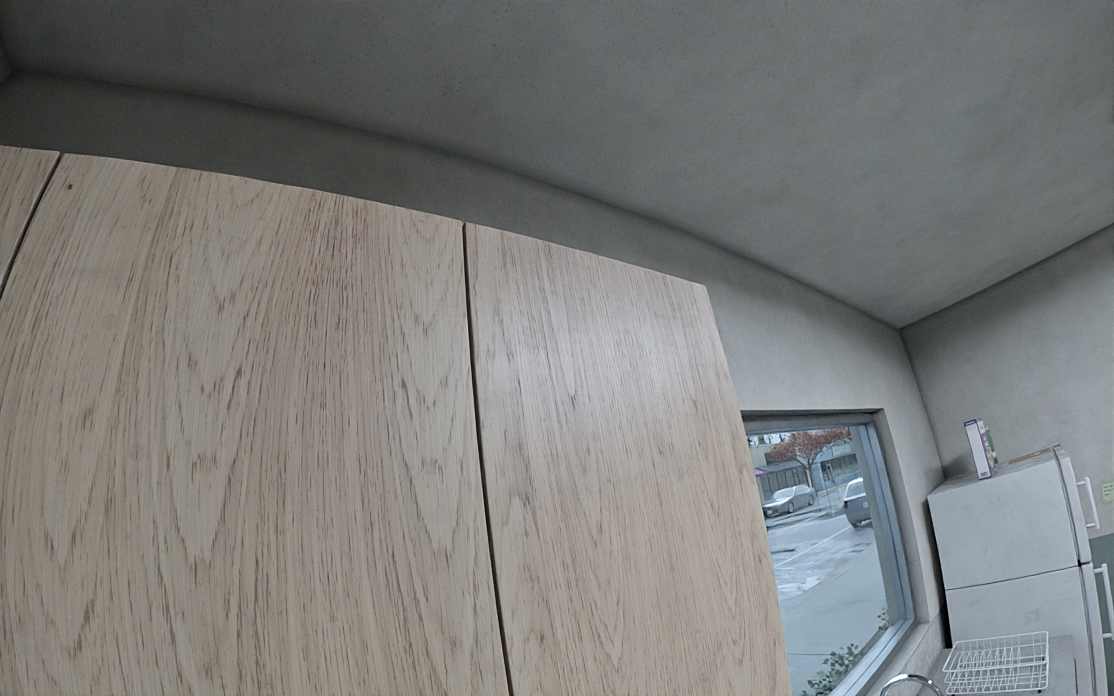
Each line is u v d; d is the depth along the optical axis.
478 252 0.414
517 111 0.835
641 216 1.216
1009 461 1.748
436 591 0.281
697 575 0.411
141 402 0.219
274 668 0.206
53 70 0.452
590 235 1.056
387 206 0.377
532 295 0.430
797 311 1.598
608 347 0.460
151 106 0.565
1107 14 0.482
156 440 0.218
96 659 0.150
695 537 0.428
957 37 0.647
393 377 0.325
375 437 0.301
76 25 0.410
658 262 1.172
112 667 0.154
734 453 0.512
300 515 0.253
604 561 0.362
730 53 0.739
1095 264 1.531
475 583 0.298
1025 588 1.252
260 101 0.682
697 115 0.890
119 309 0.226
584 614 0.332
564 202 1.052
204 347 0.254
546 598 0.321
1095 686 0.873
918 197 1.219
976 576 1.454
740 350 1.241
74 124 0.473
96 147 0.491
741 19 0.667
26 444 0.166
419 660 0.255
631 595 0.362
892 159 1.042
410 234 0.380
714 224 1.293
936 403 2.340
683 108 0.869
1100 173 1.046
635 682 0.329
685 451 0.466
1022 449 1.848
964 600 1.472
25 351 0.180
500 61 0.720
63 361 0.194
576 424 0.401
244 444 0.249
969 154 1.009
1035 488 1.311
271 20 0.547
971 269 1.818
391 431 0.309
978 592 1.427
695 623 0.387
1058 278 1.723
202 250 0.272
